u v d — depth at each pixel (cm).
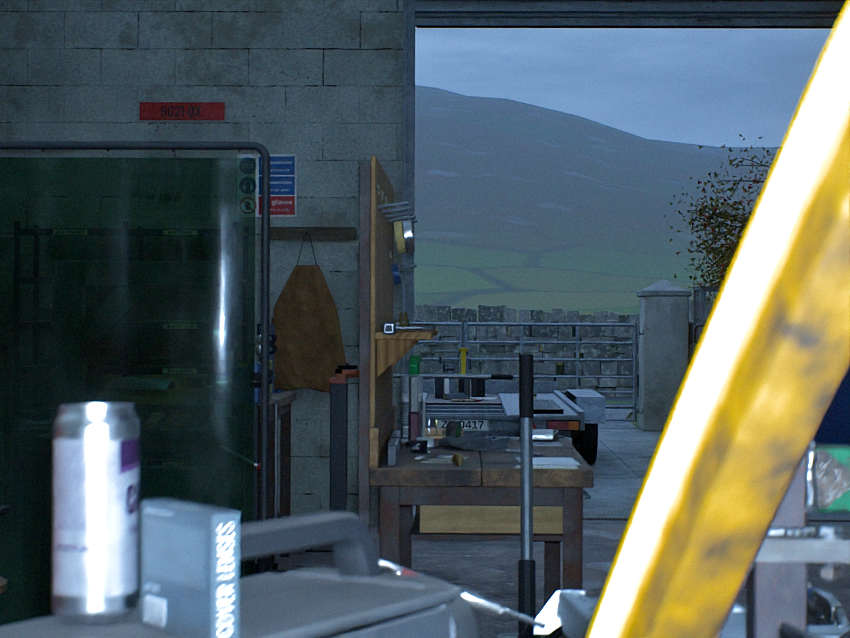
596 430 1515.9
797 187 68.5
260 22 1086.2
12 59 1089.6
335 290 1085.3
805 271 68.3
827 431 1359.0
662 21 1074.1
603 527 1073.4
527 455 438.8
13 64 1089.5
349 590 155.7
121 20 1088.2
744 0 1075.3
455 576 867.6
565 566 448.5
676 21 1073.9
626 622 87.8
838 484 167.3
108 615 137.2
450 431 533.4
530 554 433.3
